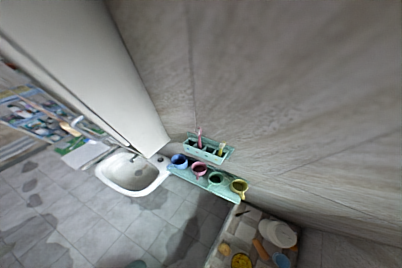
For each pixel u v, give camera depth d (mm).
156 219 1308
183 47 191
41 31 155
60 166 1744
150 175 983
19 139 2086
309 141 236
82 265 1082
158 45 206
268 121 239
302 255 800
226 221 950
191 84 246
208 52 181
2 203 1424
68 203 1419
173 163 638
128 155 1020
